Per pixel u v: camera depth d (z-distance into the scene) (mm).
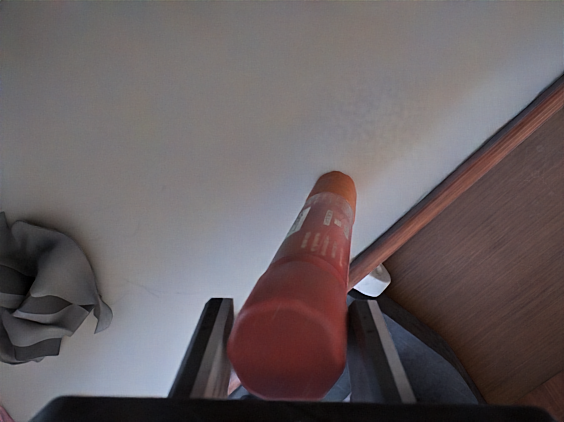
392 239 330
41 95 370
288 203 355
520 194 1138
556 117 1084
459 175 314
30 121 377
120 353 416
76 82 362
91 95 363
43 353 404
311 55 327
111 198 381
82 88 363
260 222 363
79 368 429
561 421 1096
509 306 1209
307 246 164
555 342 1211
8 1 356
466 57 310
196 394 100
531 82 306
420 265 1225
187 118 353
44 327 392
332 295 132
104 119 366
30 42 361
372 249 340
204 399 84
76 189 385
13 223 382
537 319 1204
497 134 316
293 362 121
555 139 1095
